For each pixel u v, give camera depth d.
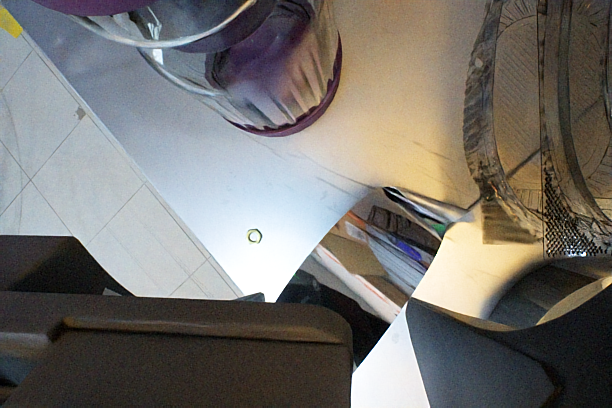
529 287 0.193
